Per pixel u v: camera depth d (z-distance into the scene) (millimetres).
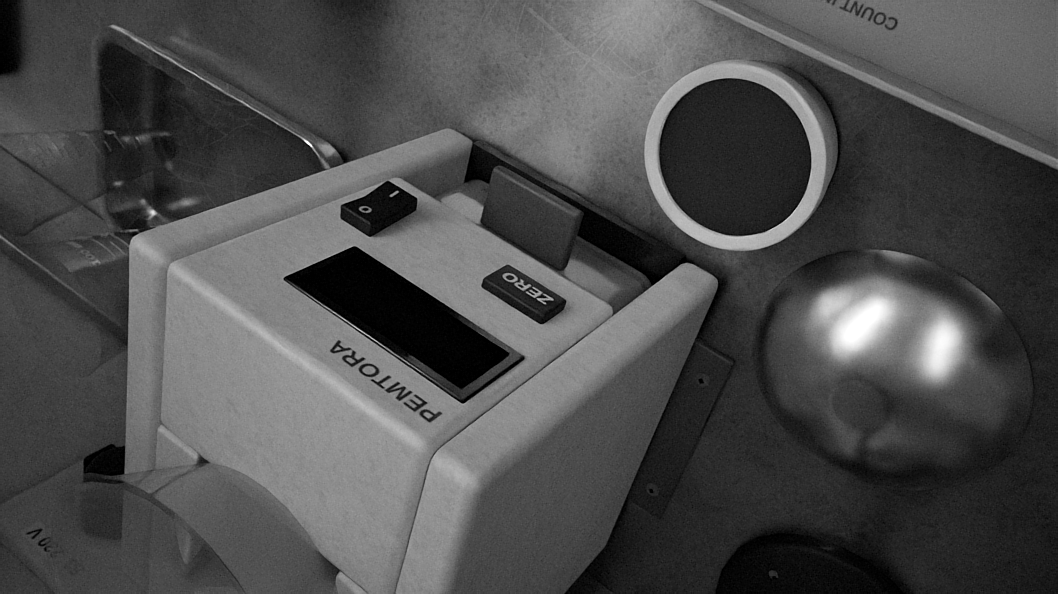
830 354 345
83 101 608
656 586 474
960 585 380
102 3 561
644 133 387
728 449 419
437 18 427
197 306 302
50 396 538
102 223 640
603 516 428
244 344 295
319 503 302
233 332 296
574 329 328
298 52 485
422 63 441
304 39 479
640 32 372
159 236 313
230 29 507
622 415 357
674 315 353
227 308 294
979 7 287
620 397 339
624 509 468
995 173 319
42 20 600
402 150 405
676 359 387
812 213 337
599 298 349
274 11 484
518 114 420
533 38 401
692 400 416
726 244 356
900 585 395
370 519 290
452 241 355
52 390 542
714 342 403
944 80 299
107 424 531
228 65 518
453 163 422
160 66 507
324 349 287
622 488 432
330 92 482
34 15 603
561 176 418
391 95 459
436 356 295
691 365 409
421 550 280
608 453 370
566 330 326
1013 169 316
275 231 332
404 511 279
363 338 296
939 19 294
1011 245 324
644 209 400
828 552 401
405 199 355
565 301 334
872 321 337
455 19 421
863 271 345
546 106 410
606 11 377
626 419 366
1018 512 356
